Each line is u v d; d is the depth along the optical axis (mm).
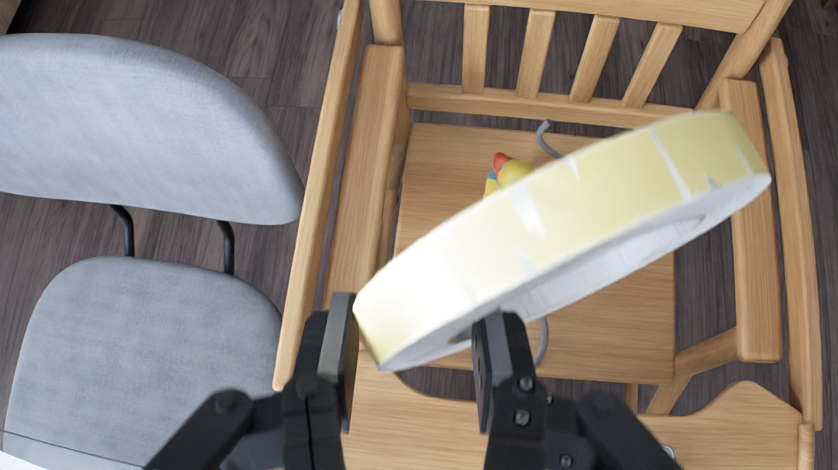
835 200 1297
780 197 513
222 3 1565
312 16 1530
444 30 1494
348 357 158
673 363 648
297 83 1462
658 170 117
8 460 467
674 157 118
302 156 1395
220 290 819
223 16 1549
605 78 1428
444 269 126
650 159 117
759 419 434
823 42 1448
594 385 1194
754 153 135
